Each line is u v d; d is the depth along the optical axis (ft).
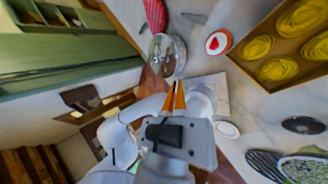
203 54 1.085
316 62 0.594
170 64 1.175
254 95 0.917
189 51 1.193
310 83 0.653
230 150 1.471
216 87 1.112
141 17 1.520
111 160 0.751
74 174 8.354
